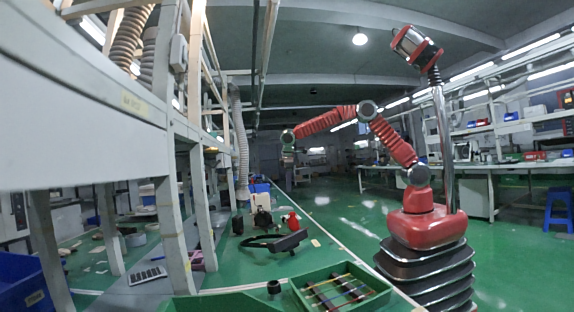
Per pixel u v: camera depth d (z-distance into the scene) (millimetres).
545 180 3437
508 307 938
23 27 75
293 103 8701
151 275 564
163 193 390
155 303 437
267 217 1142
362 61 5350
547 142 2198
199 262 704
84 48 154
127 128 248
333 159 14527
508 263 1404
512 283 1144
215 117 9555
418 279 809
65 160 129
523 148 3996
